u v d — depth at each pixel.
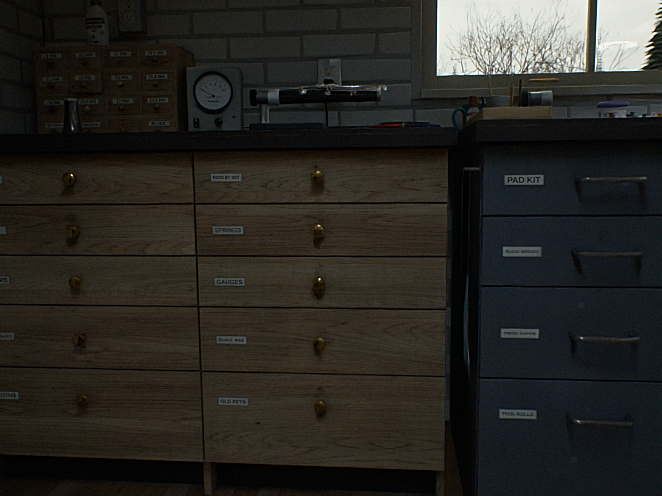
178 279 1.475
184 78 1.848
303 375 1.474
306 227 1.429
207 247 1.458
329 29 1.888
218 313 1.475
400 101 1.891
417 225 1.404
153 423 1.526
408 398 1.455
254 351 1.478
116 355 1.514
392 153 1.390
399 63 1.879
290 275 1.447
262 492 1.566
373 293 1.433
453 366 1.841
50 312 1.517
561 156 1.182
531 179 1.191
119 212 1.469
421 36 1.957
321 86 1.451
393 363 1.449
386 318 1.437
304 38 1.896
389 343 1.444
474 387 1.319
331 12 1.881
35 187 1.481
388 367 1.451
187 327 1.487
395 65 1.881
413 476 1.551
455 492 1.557
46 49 1.806
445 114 1.882
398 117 1.899
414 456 1.471
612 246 1.193
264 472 1.589
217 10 1.914
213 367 1.493
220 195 1.440
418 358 1.441
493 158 1.195
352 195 1.410
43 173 1.475
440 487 1.495
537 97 1.545
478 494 1.280
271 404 1.490
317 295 1.446
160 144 1.408
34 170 1.477
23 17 1.867
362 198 1.409
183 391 1.508
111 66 1.793
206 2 1.912
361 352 1.453
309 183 1.416
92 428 1.544
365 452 1.482
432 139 1.347
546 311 1.221
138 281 1.485
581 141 1.195
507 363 1.241
